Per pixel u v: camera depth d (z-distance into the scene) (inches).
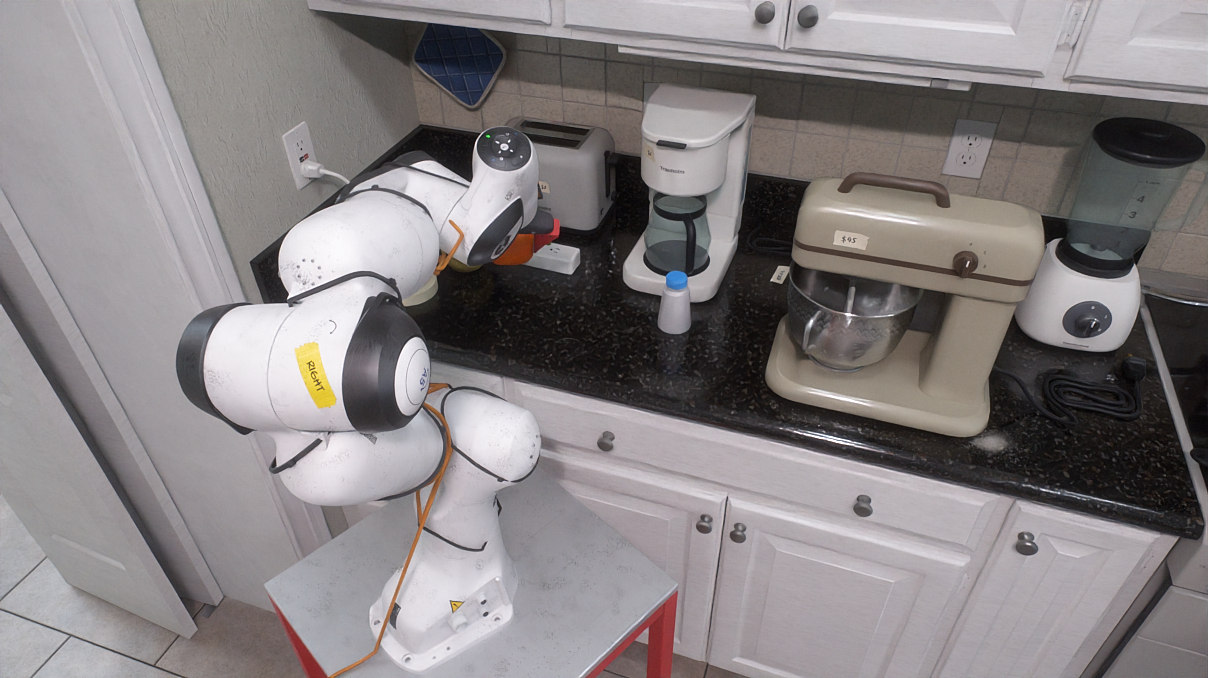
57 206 51.18
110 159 46.79
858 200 44.70
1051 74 44.59
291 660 75.43
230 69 52.16
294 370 25.18
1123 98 54.77
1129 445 47.85
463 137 73.92
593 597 46.83
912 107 59.64
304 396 25.28
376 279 28.06
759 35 47.74
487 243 39.54
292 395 25.34
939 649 58.88
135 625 78.52
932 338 49.84
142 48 44.85
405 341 25.91
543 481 53.77
